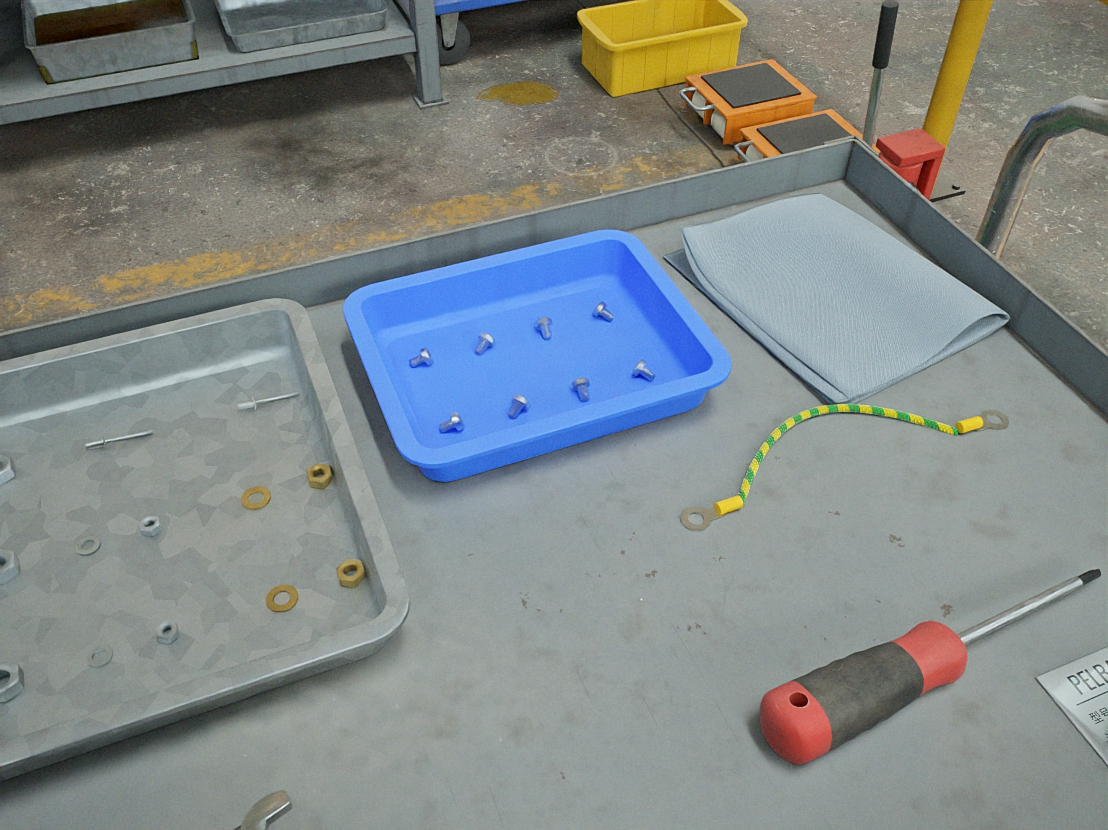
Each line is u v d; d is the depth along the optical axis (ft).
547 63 8.678
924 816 1.419
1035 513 1.803
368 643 1.483
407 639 1.615
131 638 1.599
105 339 1.947
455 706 1.533
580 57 8.759
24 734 1.484
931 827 1.408
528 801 1.431
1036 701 1.544
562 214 2.288
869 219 2.440
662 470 1.870
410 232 6.932
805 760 1.426
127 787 1.442
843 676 1.469
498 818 1.414
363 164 7.535
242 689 1.439
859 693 1.449
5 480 1.820
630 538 1.759
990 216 2.776
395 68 8.600
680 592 1.681
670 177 7.432
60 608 1.637
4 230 6.925
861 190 2.508
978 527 1.780
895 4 5.479
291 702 1.537
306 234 6.909
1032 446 1.917
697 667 1.582
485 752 1.482
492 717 1.521
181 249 6.782
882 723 1.517
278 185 7.332
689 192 2.390
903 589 1.687
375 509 1.655
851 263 2.237
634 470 1.870
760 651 1.603
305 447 1.889
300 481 1.830
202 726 1.508
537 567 1.715
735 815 1.418
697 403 1.954
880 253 2.234
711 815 1.418
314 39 7.632
